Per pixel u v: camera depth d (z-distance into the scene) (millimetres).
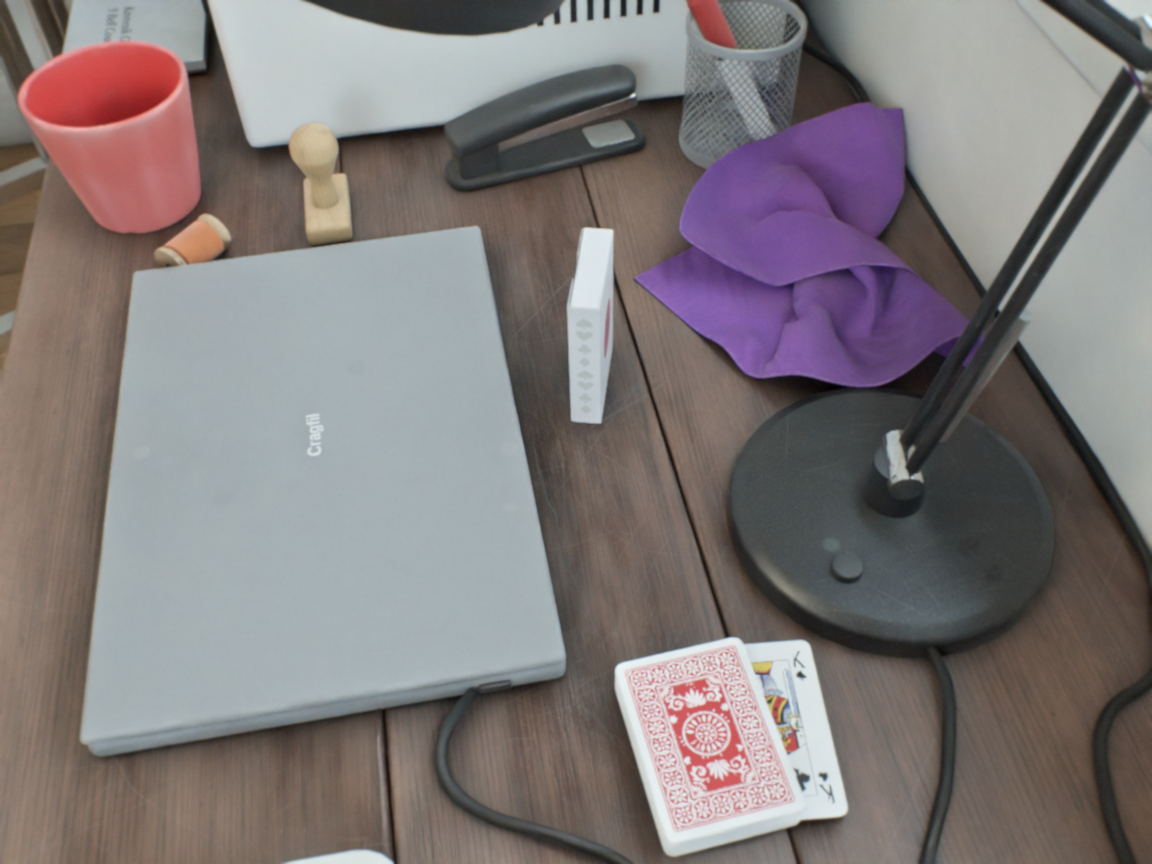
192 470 612
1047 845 490
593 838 497
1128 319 579
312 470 610
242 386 653
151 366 665
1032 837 492
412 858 493
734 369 684
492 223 782
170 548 578
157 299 704
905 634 542
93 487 636
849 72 878
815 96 876
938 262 744
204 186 820
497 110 784
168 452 621
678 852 489
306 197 779
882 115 795
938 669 537
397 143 848
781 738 517
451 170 810
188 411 641
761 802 489
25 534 616
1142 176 550
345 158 837
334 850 496
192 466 614
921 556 566
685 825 483
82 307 736
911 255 749
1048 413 654
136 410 642
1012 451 614
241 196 811
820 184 796
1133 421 588
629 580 586
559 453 644
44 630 575
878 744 523
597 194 801
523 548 572
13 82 1762
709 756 503
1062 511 608
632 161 826
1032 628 561
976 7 683
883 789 508
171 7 962
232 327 686
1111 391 603
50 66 756
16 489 636
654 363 689
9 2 1981
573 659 556
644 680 529
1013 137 663
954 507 585
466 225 782
